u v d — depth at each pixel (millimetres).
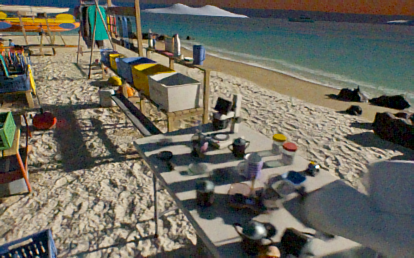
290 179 1143
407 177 339
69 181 2196
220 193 1034
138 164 2486
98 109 3805
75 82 5133
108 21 4913
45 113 3078
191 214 919
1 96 3481
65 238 1652
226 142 1382
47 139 2874
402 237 316
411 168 340
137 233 1714
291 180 1136
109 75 5812
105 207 1926
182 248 1620
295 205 988
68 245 1604
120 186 2163
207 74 2530
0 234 1659
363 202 340
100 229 1732
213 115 1629
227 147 1398
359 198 343
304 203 470
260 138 1521
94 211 1883
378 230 328
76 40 11862
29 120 3329
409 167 341
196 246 1490
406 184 336
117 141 2903
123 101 3630
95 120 3424
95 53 8619
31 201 1951
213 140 1395
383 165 360
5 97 4114
